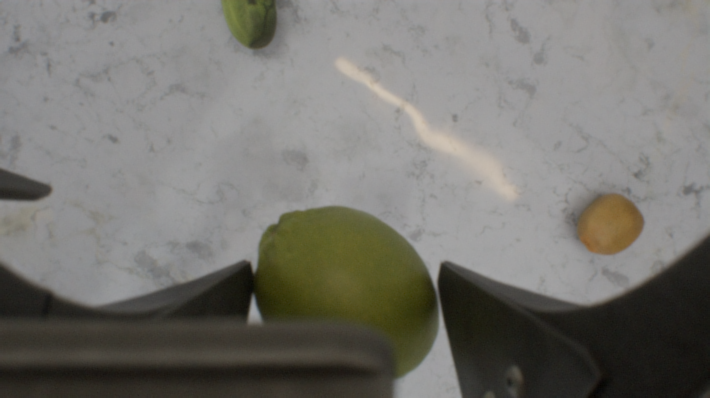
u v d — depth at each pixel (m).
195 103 0.415
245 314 0.141
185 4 0.407
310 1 0.404
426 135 0.412
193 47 0.410
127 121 0.418
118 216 0.426
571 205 0.413
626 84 0.403
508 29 0.401
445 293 0.144
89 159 0.422
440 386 0.432
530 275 0.420
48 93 0.418
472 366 0.118
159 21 0.409
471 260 0.420
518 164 0.411
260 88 0.412
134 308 0.080
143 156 0.420
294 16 0.406
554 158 0.410
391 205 0.418
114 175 0.423
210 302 0.109
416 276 0.143
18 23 0.413
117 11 0.409
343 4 0.403
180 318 0.091
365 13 0.404
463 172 0.413
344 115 0.412
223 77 0.412
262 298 0.141
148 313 0.079
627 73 0.402
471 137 0.411
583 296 0.420
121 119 0.418
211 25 0.408
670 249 0.414
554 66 0.403
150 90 0.415
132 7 0.409
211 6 0.407
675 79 0.401
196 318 0.100
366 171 0.416
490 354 0.105
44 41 0.414
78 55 0.414
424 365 0.430
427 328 0.144
